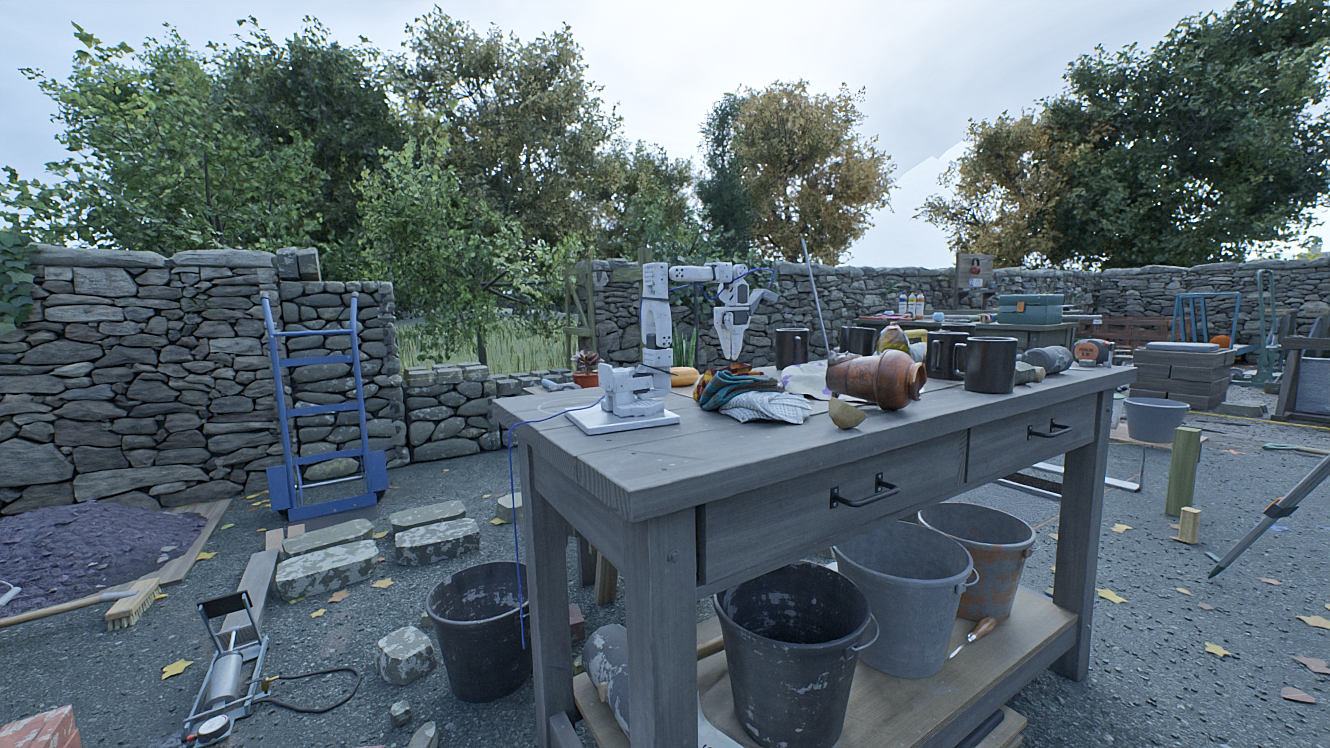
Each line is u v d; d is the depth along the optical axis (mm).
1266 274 7486
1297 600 1819
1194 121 25496
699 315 4598
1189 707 1356
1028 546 1315
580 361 1872
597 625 1704
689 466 629
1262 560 2073
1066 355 1232
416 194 4875
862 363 902
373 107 23060
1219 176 25056
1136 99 28474
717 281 926
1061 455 3356
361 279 4995
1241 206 24660
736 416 847
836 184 32484
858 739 1022
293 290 3023
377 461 2713
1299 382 4206
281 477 2498
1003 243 29036
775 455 667
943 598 1119
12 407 2497
